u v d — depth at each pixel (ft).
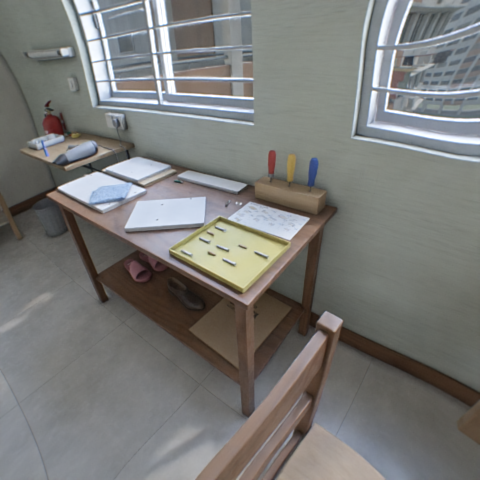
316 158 3.256
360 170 3.254
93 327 5.248
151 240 3.203
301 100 3.292
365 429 3.542
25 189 9.288
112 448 3.524
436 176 2.761
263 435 1.326
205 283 2.598
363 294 4.042
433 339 3.624
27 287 6.222
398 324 3.891
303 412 1.942
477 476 3.314
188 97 4.818
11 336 5.088
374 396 3.898
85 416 3.872
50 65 6.474
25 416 3.926
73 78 5.957
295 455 2.192
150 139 5.401
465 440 3.496
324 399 3.951
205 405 3.997
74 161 5.092
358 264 3.862
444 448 3.412
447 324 3.400
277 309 4.484
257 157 4.061
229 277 2.612
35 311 5.610
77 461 3.448
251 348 2.994
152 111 5.072
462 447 3.446
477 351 3.332
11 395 4.184
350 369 4.299
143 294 4.978
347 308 4.351
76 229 4.820
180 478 3.232
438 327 3.500
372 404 3.805
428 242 3.125
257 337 4.086
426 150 2.764
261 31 3.160
